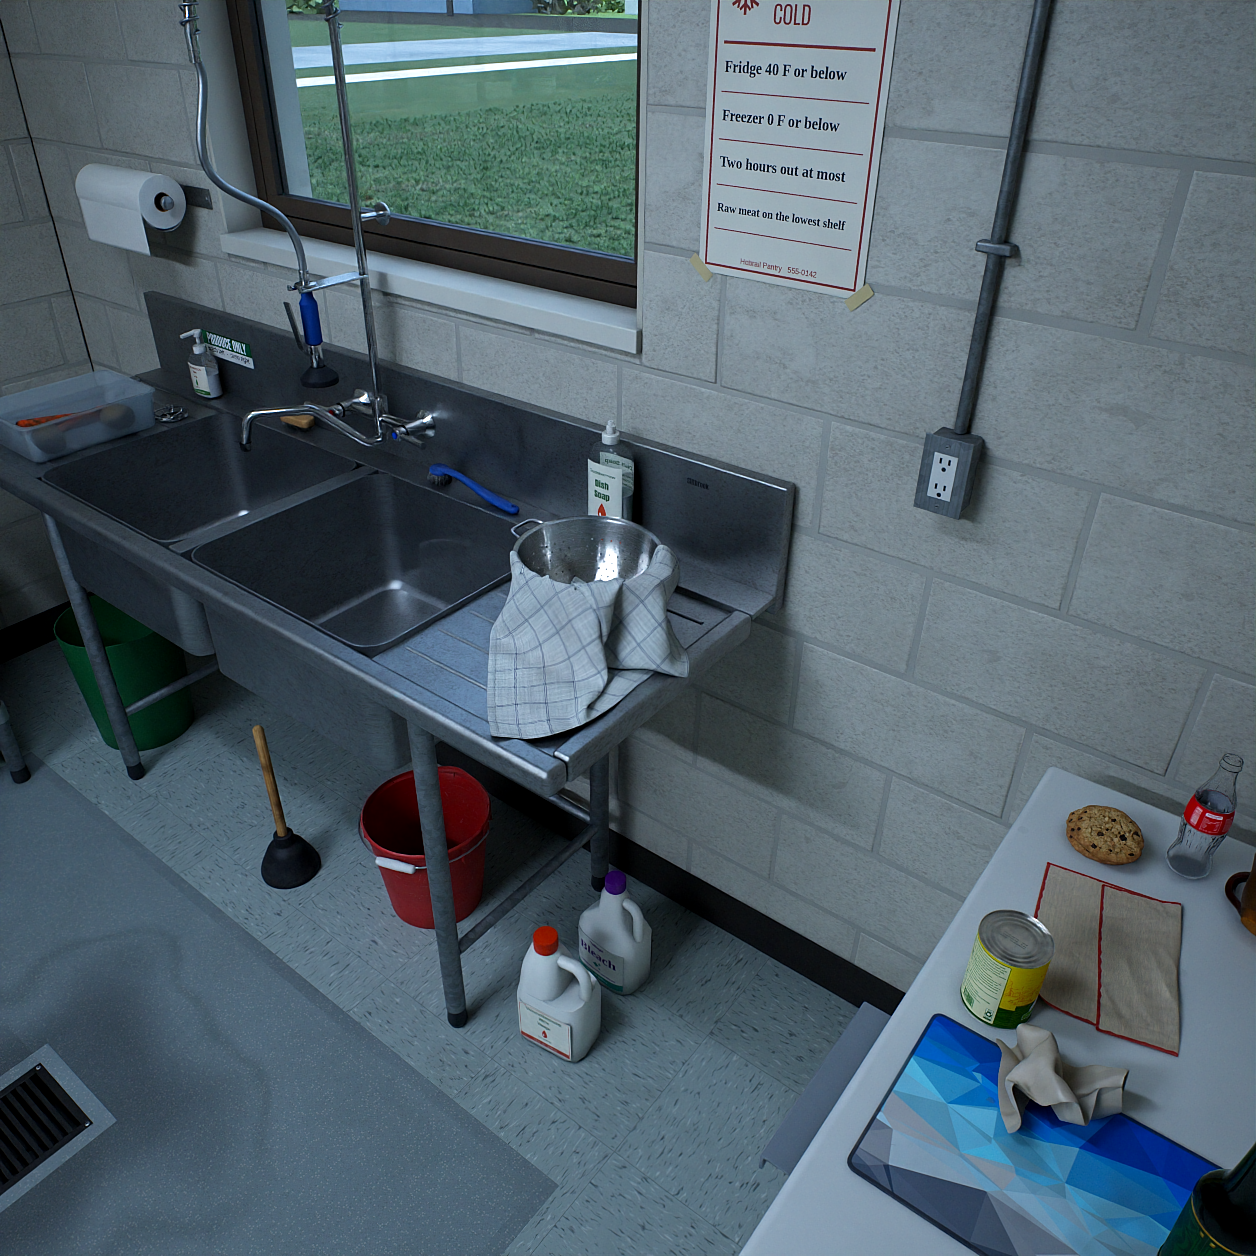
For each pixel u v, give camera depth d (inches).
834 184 54.76
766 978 84.34
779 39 53.20
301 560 81.22
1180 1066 40.36
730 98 56.29
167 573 70.78
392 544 87.40
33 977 83.22
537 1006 75.64
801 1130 38.76
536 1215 67.84
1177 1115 38.58
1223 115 42.93
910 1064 40.31
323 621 84.39
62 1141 71.43
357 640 82.45
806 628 69.26
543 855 95.93
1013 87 47.49
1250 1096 39.24
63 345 115.23
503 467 79.36
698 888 88.81
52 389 115.87
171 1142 71.56
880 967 79.08
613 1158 71.25
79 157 100.93
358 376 85.80
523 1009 76.82
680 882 90.06
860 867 75.80
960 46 48.12
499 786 101.89
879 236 54.58
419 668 61.34
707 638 63.57
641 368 68.51
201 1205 67.86
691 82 57.35
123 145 95.16
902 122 51.27
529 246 74.70
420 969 84.75
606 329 68.04
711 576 70.11
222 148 87.73
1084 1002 42.88
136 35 86.79
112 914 89.00
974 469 56.21
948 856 70.06
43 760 106.53
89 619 93.69
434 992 82.84
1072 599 56.54
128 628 111.17
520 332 73.86
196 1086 75.26
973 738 64.59
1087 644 57.17
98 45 90.89
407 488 83.09
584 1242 66.40
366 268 77.31
